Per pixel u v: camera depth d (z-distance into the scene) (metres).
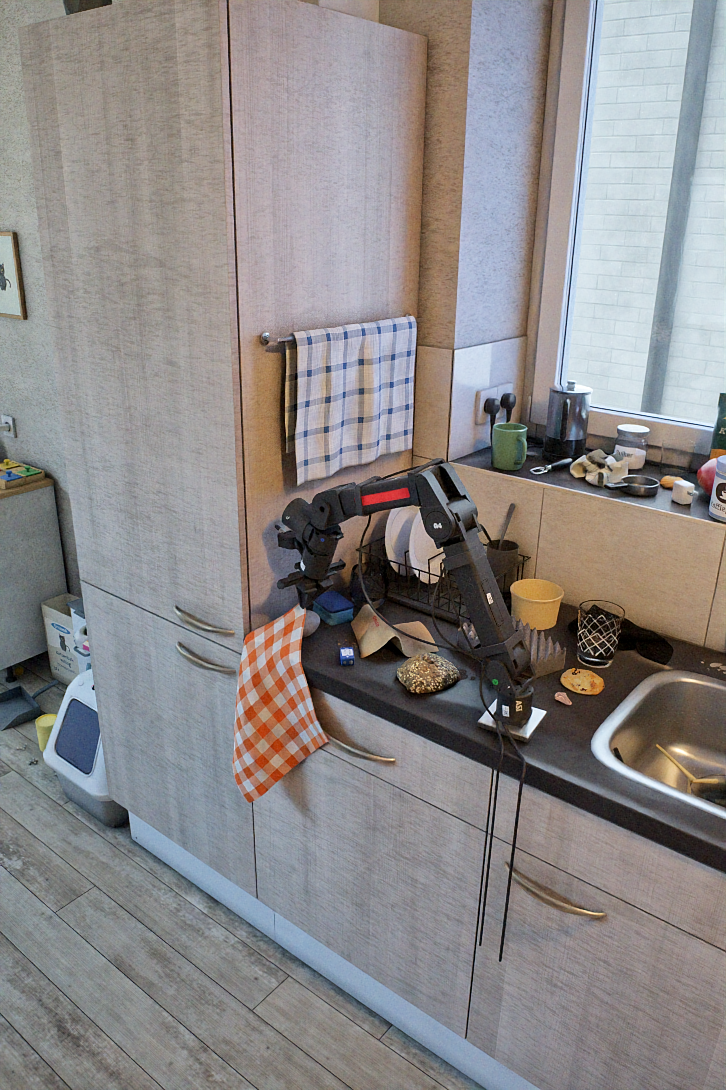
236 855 2.007
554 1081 1.537
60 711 2.549
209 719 1.903
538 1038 1.530
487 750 1.391
